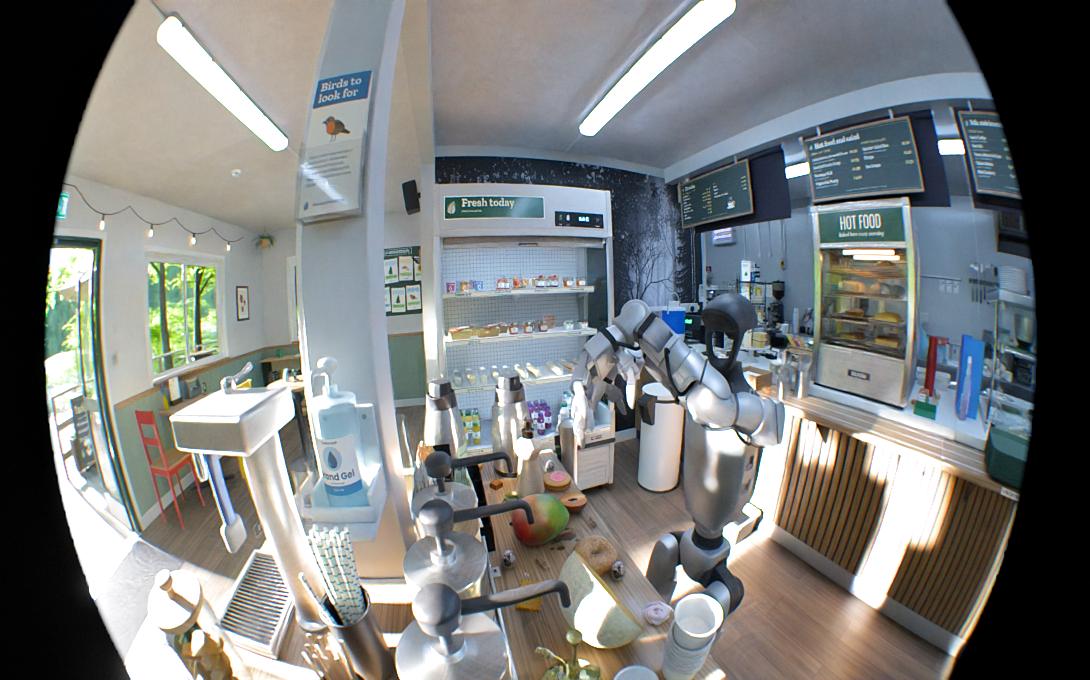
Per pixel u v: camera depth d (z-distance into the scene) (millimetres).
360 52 358
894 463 707
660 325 527
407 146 2280
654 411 2185
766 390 1384
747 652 838
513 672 277
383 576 457
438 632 182
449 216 1821
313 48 908
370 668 257
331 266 394
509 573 508
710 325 647
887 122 725
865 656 409
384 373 493
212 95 724
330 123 345
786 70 1074
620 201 2920
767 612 991
